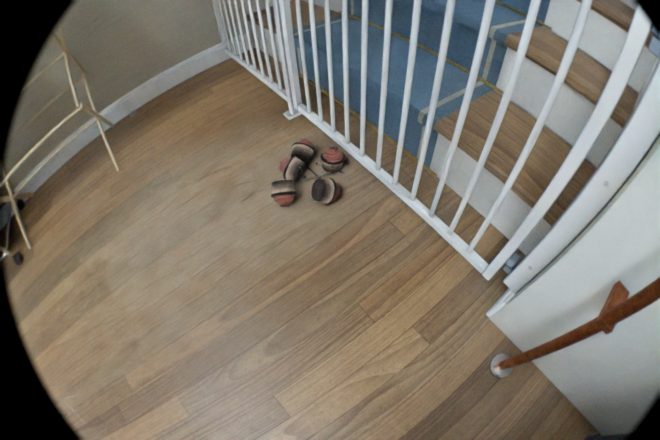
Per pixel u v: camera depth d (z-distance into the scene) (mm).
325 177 867
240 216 799
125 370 553
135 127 1035
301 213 803
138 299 660
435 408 545
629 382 332
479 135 694
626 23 471
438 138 776
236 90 1116
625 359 332
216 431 504
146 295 668
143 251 736
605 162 287
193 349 605
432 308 667
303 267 723
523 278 529
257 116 1019
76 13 602
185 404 530
